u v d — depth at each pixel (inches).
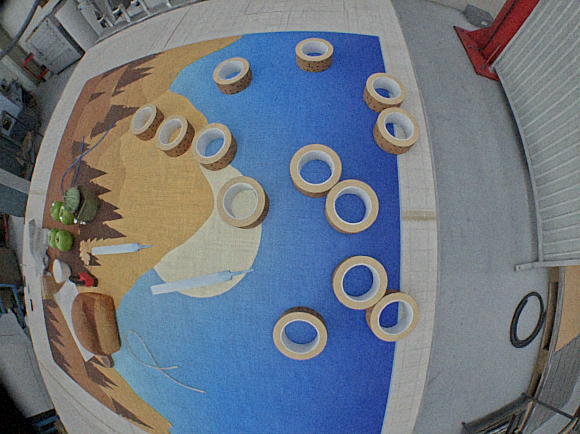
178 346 17.05
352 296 18.83
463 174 55.64
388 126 23.04
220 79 22.16
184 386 15.75
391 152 21.98
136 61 26.48
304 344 17.69
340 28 27.17
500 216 52.84
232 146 20.79
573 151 33.66
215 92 24.01
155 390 15.08
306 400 16.16
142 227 19.98
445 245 50.98
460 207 53.37
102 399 12.75
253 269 19.41
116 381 14.47
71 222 18.37
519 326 44.23
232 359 17.11
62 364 12.78
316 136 22.58
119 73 26.03
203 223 20.30
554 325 38.37
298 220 20.55
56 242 16.06
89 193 19.08
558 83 34.59
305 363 17.29
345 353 17.59
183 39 27.22
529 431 23.49
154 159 21.89
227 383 16.33
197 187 21.15
